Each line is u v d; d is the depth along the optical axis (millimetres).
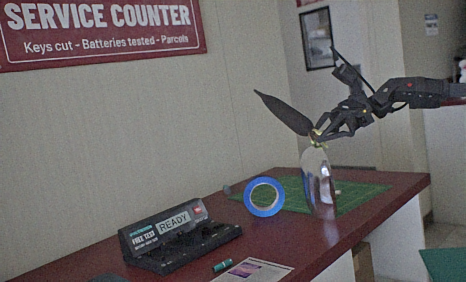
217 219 1230
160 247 1025
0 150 1030
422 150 2988
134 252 990
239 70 1642
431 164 3042
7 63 1035
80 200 1174
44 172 1105
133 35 1291
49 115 1116
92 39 1195
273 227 1093
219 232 1060
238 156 1633
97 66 1215
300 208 1198
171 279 892
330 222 1063
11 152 1048
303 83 3480
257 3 1723
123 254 1078
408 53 2827
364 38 2966
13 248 1049
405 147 2892
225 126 1584
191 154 1464
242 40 1656
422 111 2996
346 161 3362
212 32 1541
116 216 1254
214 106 1545
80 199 1174
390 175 1384
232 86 1613
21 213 1063
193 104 1473
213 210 1323
